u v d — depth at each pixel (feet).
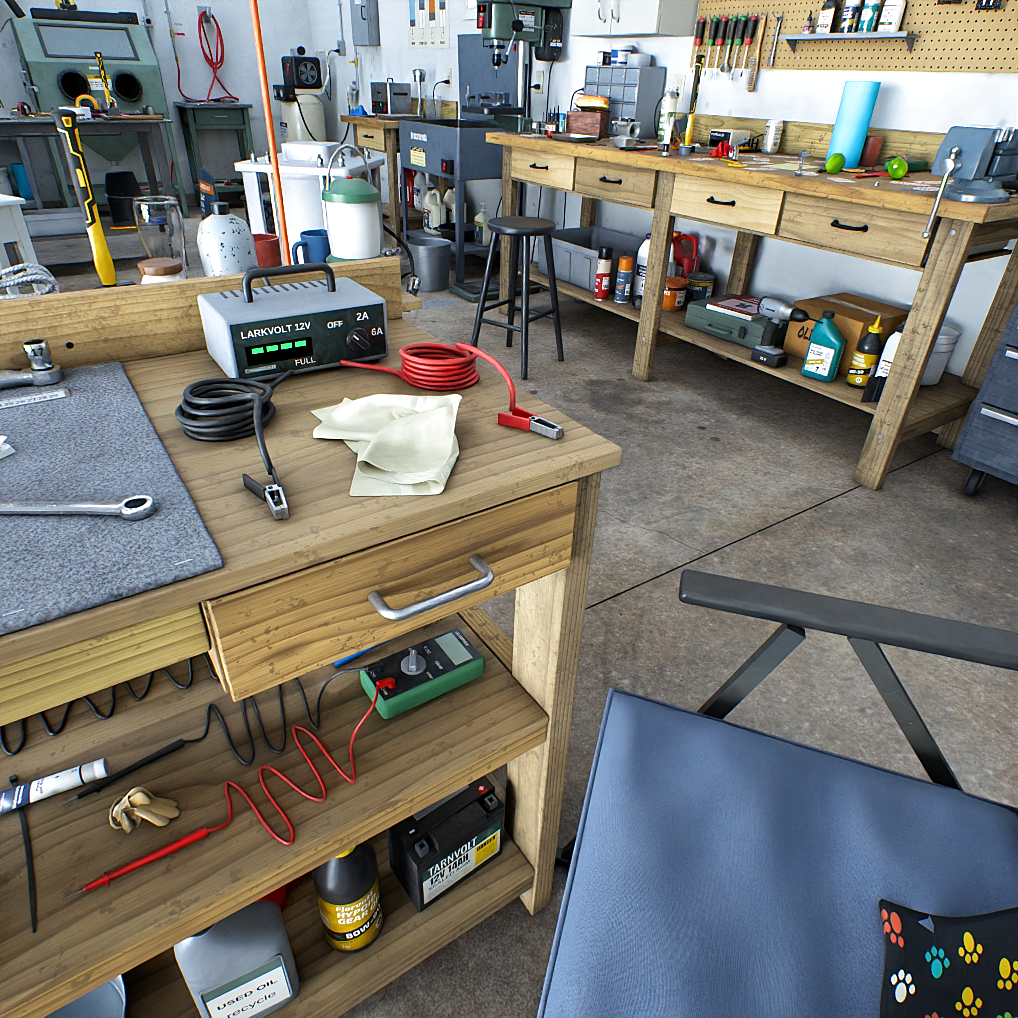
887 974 2.033
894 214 6.577
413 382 2.600
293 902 3.244
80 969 2.006
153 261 4.017
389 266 3.169
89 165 19.573
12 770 2.534
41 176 19.095
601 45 11.724
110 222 14.704
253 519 1.816
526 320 9.690
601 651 5.323
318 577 1.780
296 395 2.510
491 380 2.687
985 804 2.630
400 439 2.134
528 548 2.192
